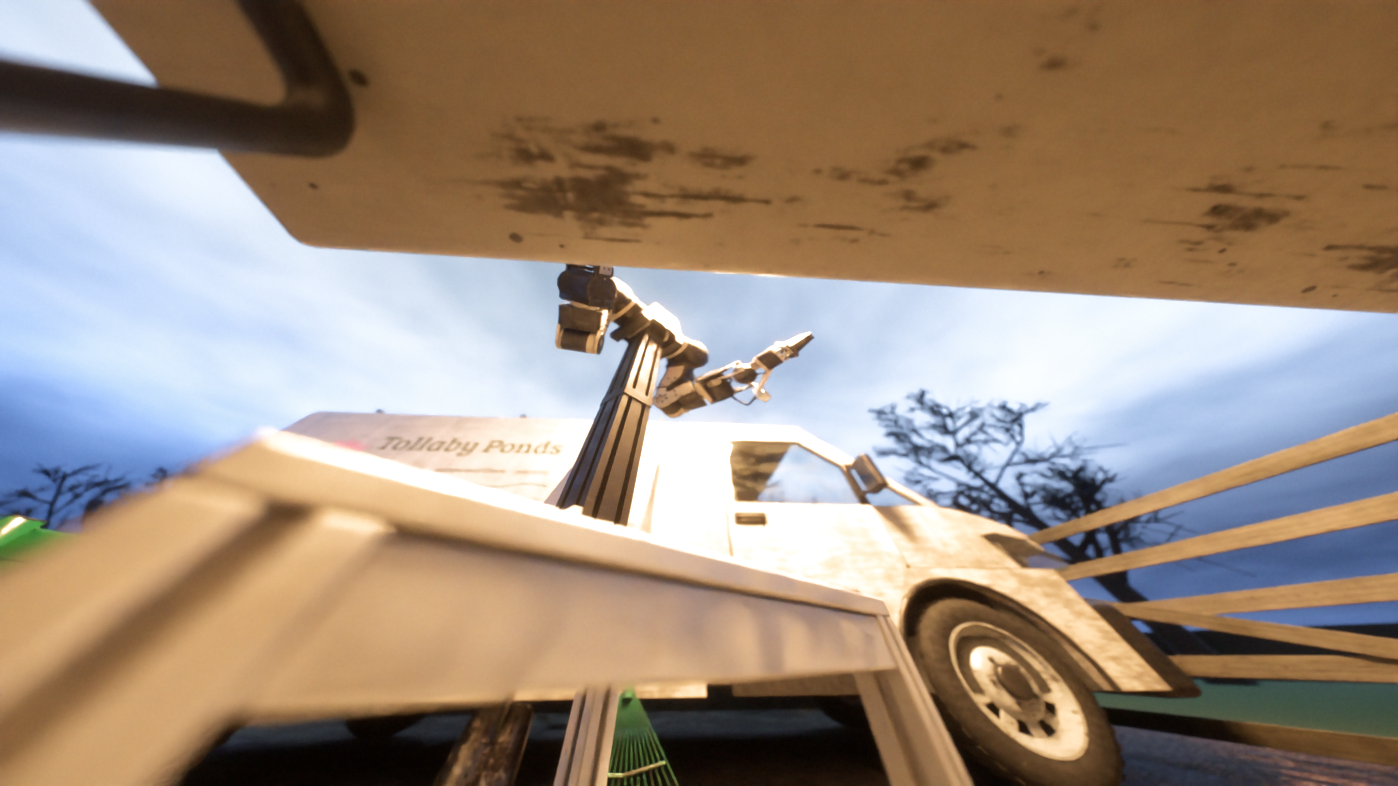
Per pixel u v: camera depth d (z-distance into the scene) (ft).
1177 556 4.794
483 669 0.241
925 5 0.488
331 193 0.680
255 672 0.178
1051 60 0.534
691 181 0.667
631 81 0.551
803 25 0.503
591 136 0.608
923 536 5.706
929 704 0.722
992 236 0.758
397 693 0.206
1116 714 5.308
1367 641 3.436
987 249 0.782
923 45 0.520
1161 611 4.868
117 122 0.326
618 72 0.542
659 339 2.384
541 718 8.040
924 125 0.599
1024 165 0.649
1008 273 0.832
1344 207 0.713
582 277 1.664
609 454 1.202
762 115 0.586
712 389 2.337
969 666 4.183
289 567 0.203
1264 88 0.562
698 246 0.773
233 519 0.199
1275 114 0.589
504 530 0.309
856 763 4.612
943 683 3.940
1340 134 0.613
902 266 0.815
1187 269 0.826
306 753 5.311
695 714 8.668
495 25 0.501
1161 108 0.582
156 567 0.172
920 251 0.785
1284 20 0.502
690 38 0.513
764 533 5.543
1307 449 3.869
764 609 0.525
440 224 0.730
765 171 0.654
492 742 3.206
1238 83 0.557
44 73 0.290
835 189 0.680
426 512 0.273
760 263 0.807
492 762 3.093
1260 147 0.628
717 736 6.244
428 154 0.629
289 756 5.153
